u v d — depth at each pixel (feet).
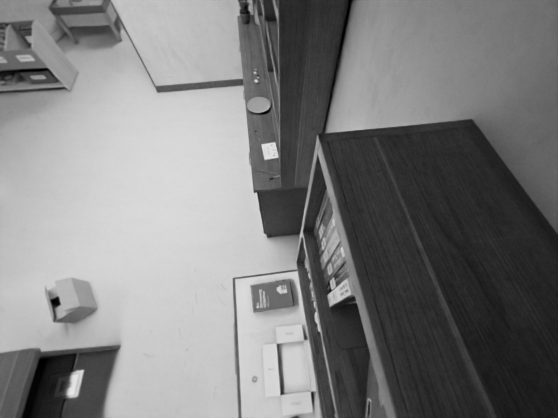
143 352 6.314
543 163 0.956
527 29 0.962
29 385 4.035
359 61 2.418
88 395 5.907
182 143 9.712
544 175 0.958
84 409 5.786
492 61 1.107
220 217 8.157
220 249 7.632
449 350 0.754
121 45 12.965
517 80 1.014
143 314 6.741
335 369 1.668
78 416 5.728
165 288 7.071
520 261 0.886
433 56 1.447
